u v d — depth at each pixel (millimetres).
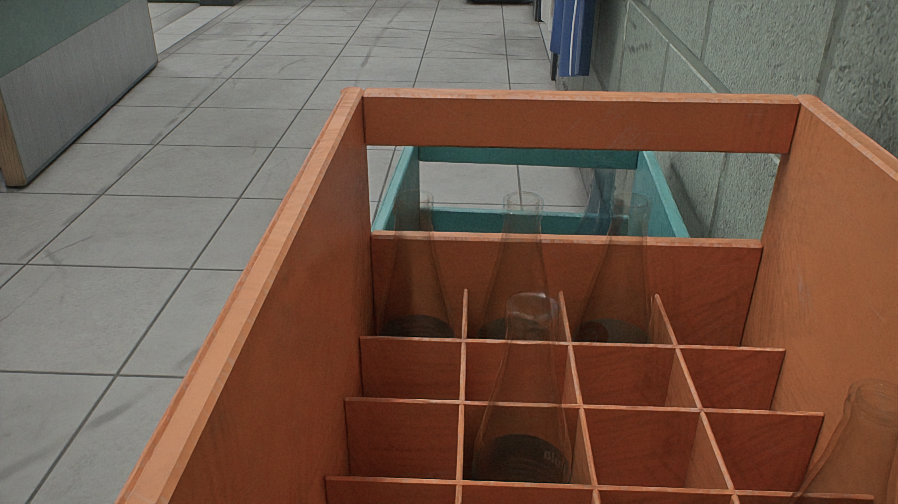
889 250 363
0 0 1538
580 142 483
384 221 725
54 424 970
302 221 319
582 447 413
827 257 426
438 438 445
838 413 409
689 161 857
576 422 435
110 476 891
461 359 470
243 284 269
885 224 367
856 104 481
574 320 554
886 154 384
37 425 969
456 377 500
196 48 2737
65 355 1100
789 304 476
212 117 2053
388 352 492
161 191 1618
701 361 485
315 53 2680
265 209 1541
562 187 1646
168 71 2462
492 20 3194
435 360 494
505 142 485
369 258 531
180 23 3112
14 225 1472
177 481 188
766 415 426
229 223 1484
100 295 1247
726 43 742
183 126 1987
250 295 262
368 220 521
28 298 1237
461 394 439
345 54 2670
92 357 1096
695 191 830
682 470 449
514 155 940
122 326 1167
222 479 222
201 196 1596
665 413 428
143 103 2160
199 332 1154
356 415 439
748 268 527
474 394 506
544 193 1617
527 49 2747
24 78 1626
